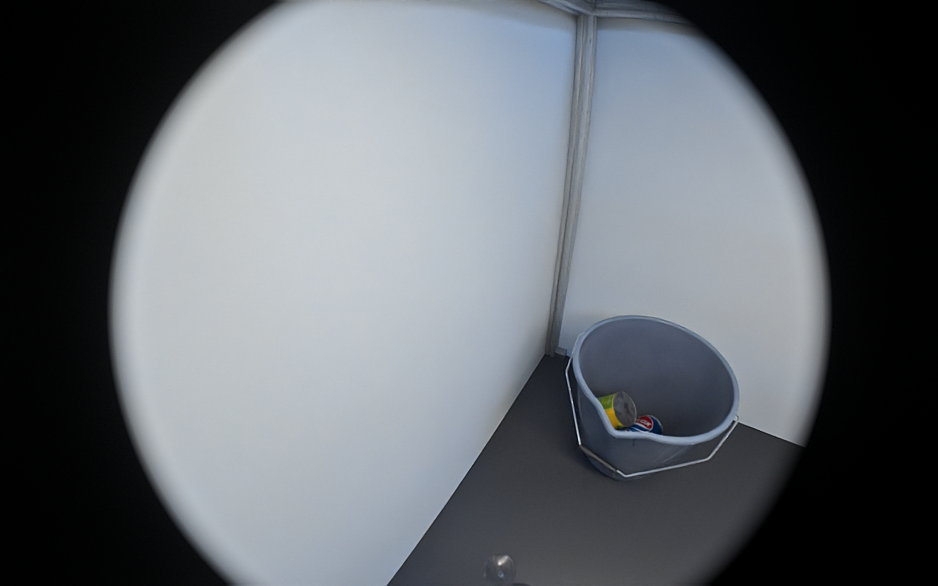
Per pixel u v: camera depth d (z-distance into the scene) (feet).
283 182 0.655
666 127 1.704
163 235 0.492
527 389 2.903
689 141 1.673
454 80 0.979
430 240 1.143
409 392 1.339
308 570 1.106
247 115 0.546
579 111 1.869
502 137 1.325
